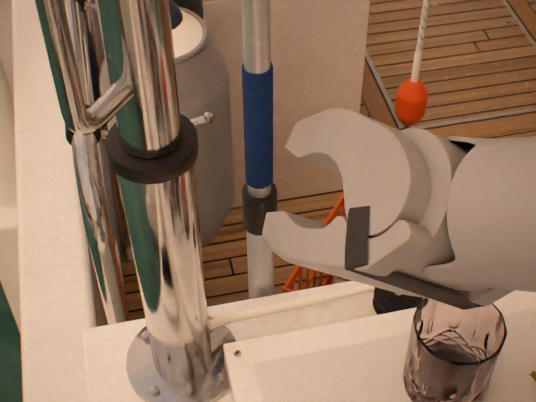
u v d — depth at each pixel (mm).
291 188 2109
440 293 409
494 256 344
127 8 546
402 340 858
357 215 388
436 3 2708
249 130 785
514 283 350
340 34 1801
